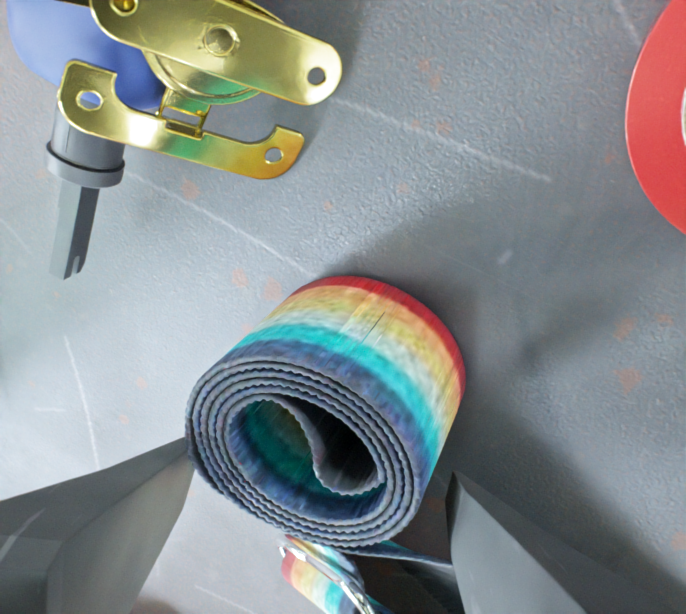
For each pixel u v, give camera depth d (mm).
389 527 162
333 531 170
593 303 178
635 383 182
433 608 235
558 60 160
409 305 188
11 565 111
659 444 187
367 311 177
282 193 195
